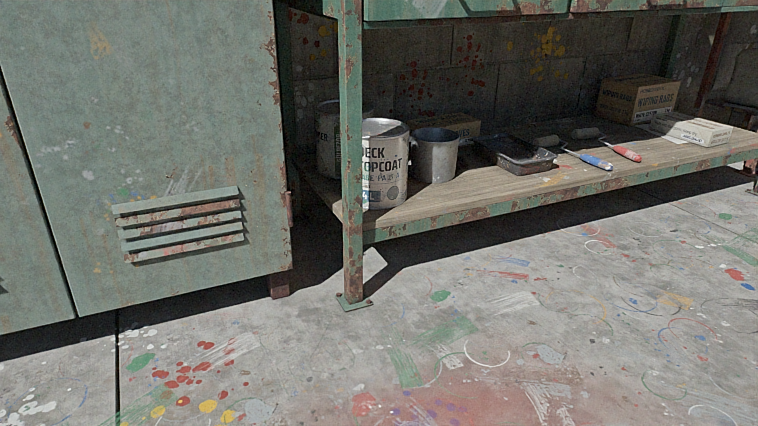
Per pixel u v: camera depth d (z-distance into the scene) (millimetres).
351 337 1256
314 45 1665
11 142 953
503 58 1995
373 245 1656
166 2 964
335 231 1738
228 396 1084
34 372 1139
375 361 1182
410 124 1799
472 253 1618
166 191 1111
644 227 1787
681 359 1194
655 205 1948
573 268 1546
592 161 1673
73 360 1174
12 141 953
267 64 1090
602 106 2177
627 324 1311
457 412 1049
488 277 1497
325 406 1063
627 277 1505
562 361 1188
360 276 1338
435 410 1053
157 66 1003
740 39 2539
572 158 1745
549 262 1575
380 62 1786
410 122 1797
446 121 1809
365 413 1043
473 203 1439
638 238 1716
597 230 1763
